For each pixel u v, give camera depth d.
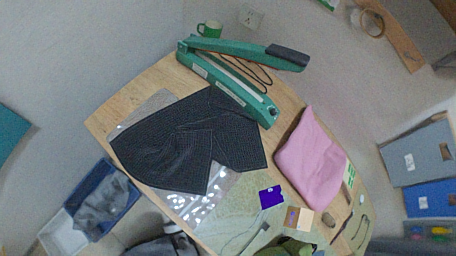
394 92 0.148
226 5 0.481
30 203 0.748
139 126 0.507
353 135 0.423
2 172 0.456
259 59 0.348
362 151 0.408
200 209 0.447
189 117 0.518
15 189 0.578
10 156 0.465
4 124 0.347
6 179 0.495
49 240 1.117
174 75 0.567
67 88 0.533
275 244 0.414
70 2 0.282
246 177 0.471
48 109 0.520
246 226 0.432
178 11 0.631
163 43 0.763
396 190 0.237
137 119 0.516
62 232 1.146
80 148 0.875
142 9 0.497
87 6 0.337
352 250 0.370
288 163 0.429
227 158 0.474
